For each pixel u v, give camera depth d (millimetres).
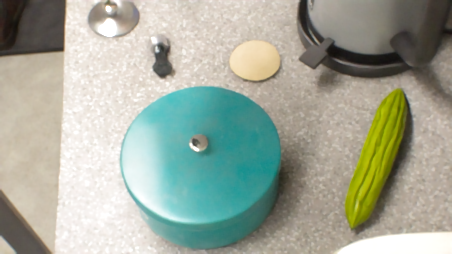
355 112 774
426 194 712
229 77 813
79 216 722
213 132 683
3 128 1895
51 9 2125
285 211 710
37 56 2031
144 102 800
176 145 677
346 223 699
